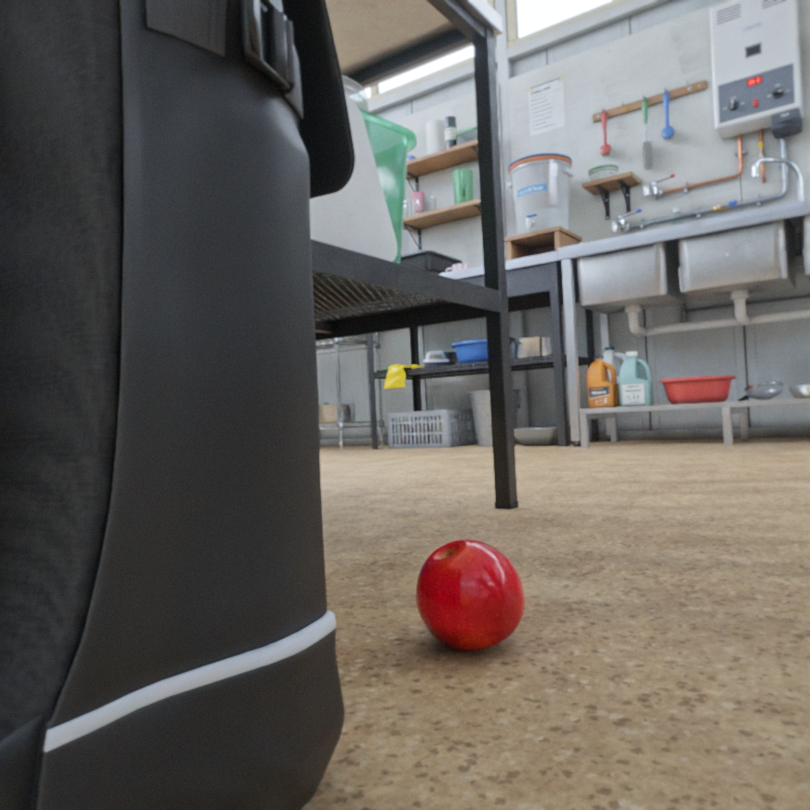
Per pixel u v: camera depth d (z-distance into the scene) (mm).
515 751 345
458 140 3923
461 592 469
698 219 3188
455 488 1576
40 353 230
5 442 236
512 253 3371
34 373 231
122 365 216
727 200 3116
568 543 868
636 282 2869
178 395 234
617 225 3270
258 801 240
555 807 295
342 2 1116
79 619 206
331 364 4592
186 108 240
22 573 217
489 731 367
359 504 1367
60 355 225
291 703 256
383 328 1381
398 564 793
